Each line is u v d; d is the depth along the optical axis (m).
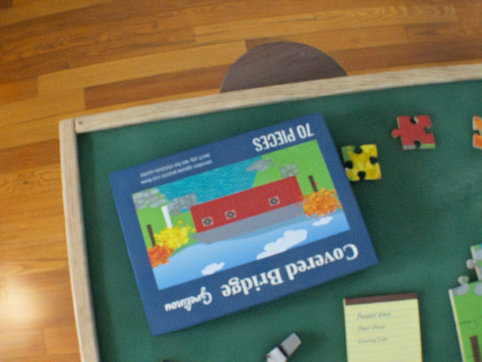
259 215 0.499
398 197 0.544
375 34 1.473
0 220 1.293
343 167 0.515
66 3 1.490
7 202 1.307
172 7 1.486
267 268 0.485
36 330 1.214
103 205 0.536
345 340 0.501
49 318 1.225
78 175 0.539
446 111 0.575
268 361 0.476
